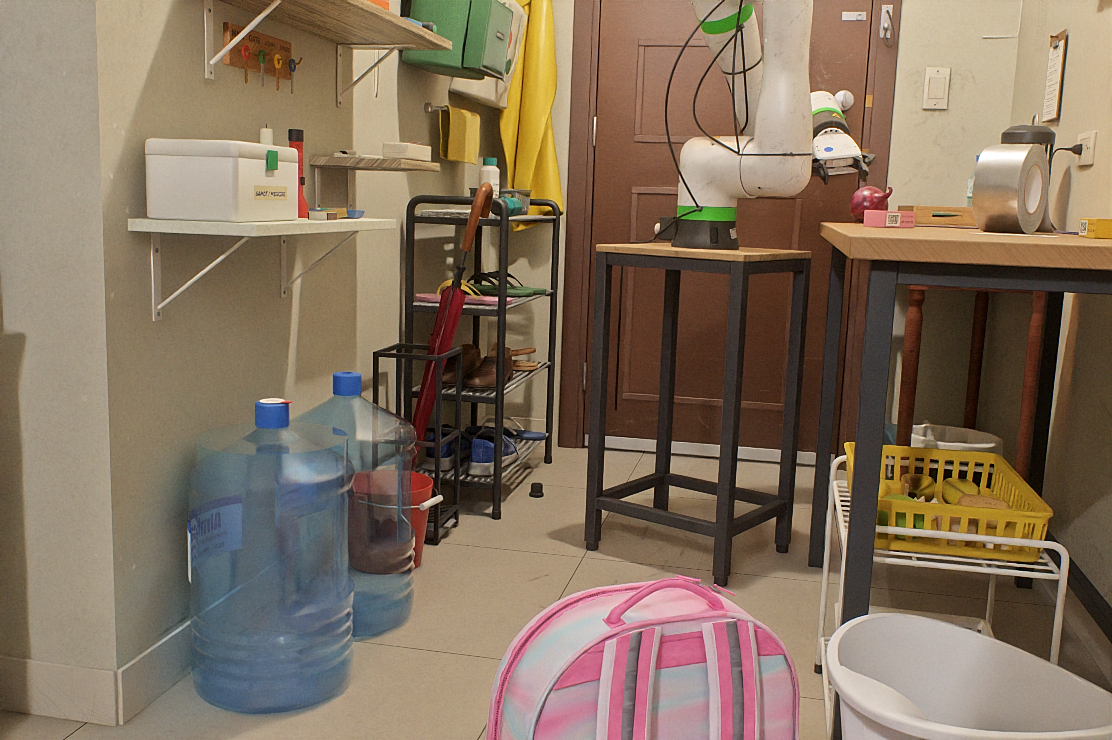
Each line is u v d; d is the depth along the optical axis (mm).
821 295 3389
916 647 1324
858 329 3369
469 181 3312
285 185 1739
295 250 2161
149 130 1642
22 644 1682
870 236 1291
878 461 1353
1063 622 2224
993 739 1027
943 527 1479
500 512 2796
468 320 3403
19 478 1638
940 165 3258
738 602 2272
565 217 3523
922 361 3354
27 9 1519
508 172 3390
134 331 1639
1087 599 1907
